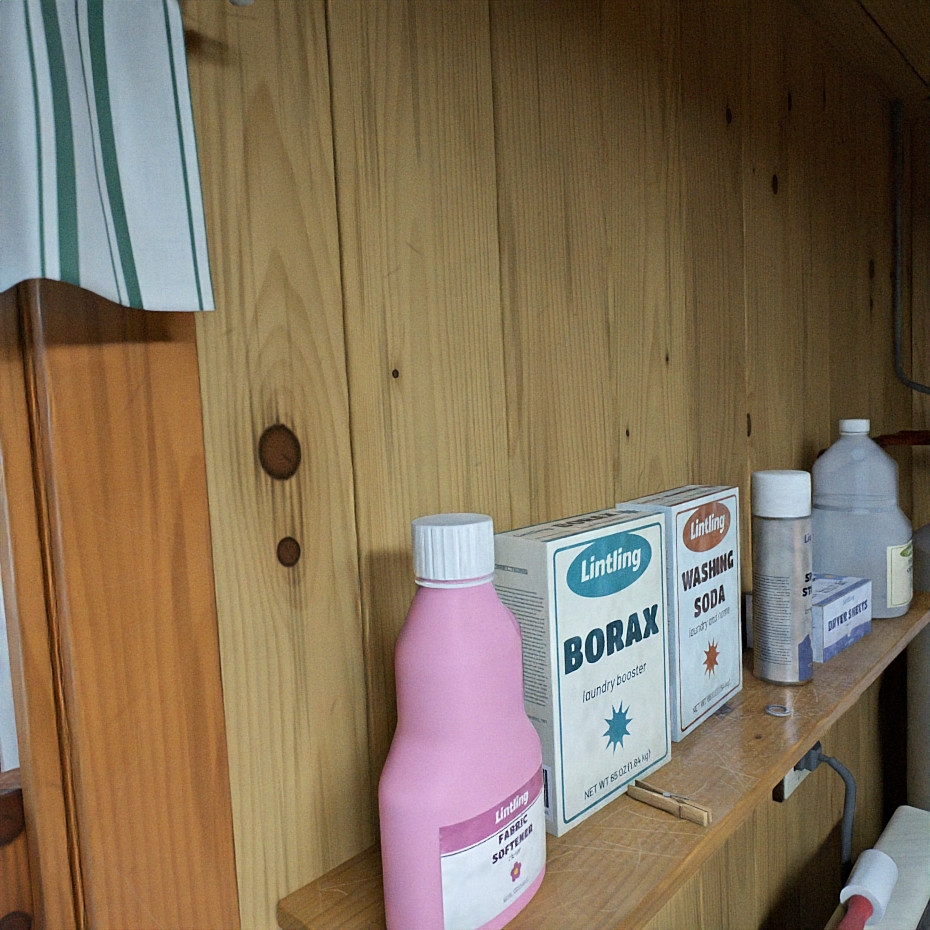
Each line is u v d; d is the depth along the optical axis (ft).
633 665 2.121
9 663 1.510
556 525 2.079
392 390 1.943
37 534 1.348
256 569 1.660
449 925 1.488
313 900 1.705
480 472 2.201
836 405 4.602
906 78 4.949
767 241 3.754
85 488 1.333
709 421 3.311
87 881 1.375
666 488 3.034
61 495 1.305
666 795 2.006
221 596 1.599
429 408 2.042
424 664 1.527
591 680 1.983
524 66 2.314
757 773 2.176
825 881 4.623
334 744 1.827
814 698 2.682
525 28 2.314
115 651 1.377
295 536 1.733
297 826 1.752
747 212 3.568
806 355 4.197
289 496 1.719
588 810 1.987
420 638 1.551
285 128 1.692
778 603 2.788
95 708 1.353
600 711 2.015
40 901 1.388
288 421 1.713
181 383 1.460
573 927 1.578
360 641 1.881
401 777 1.520
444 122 2.063
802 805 4.291
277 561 1.699
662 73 2.945
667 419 3.029
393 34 1.922
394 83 1.928
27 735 1.351
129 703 1.398
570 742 1.928
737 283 3.500
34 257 1.031
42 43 1.067
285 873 1.731
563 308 2.489
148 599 1.420
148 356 1.411
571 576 1.915
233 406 1.611
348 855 1.866
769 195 3.762
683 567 2.402
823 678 2.862
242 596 1.635
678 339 3.085
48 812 1.368
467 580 1.557
